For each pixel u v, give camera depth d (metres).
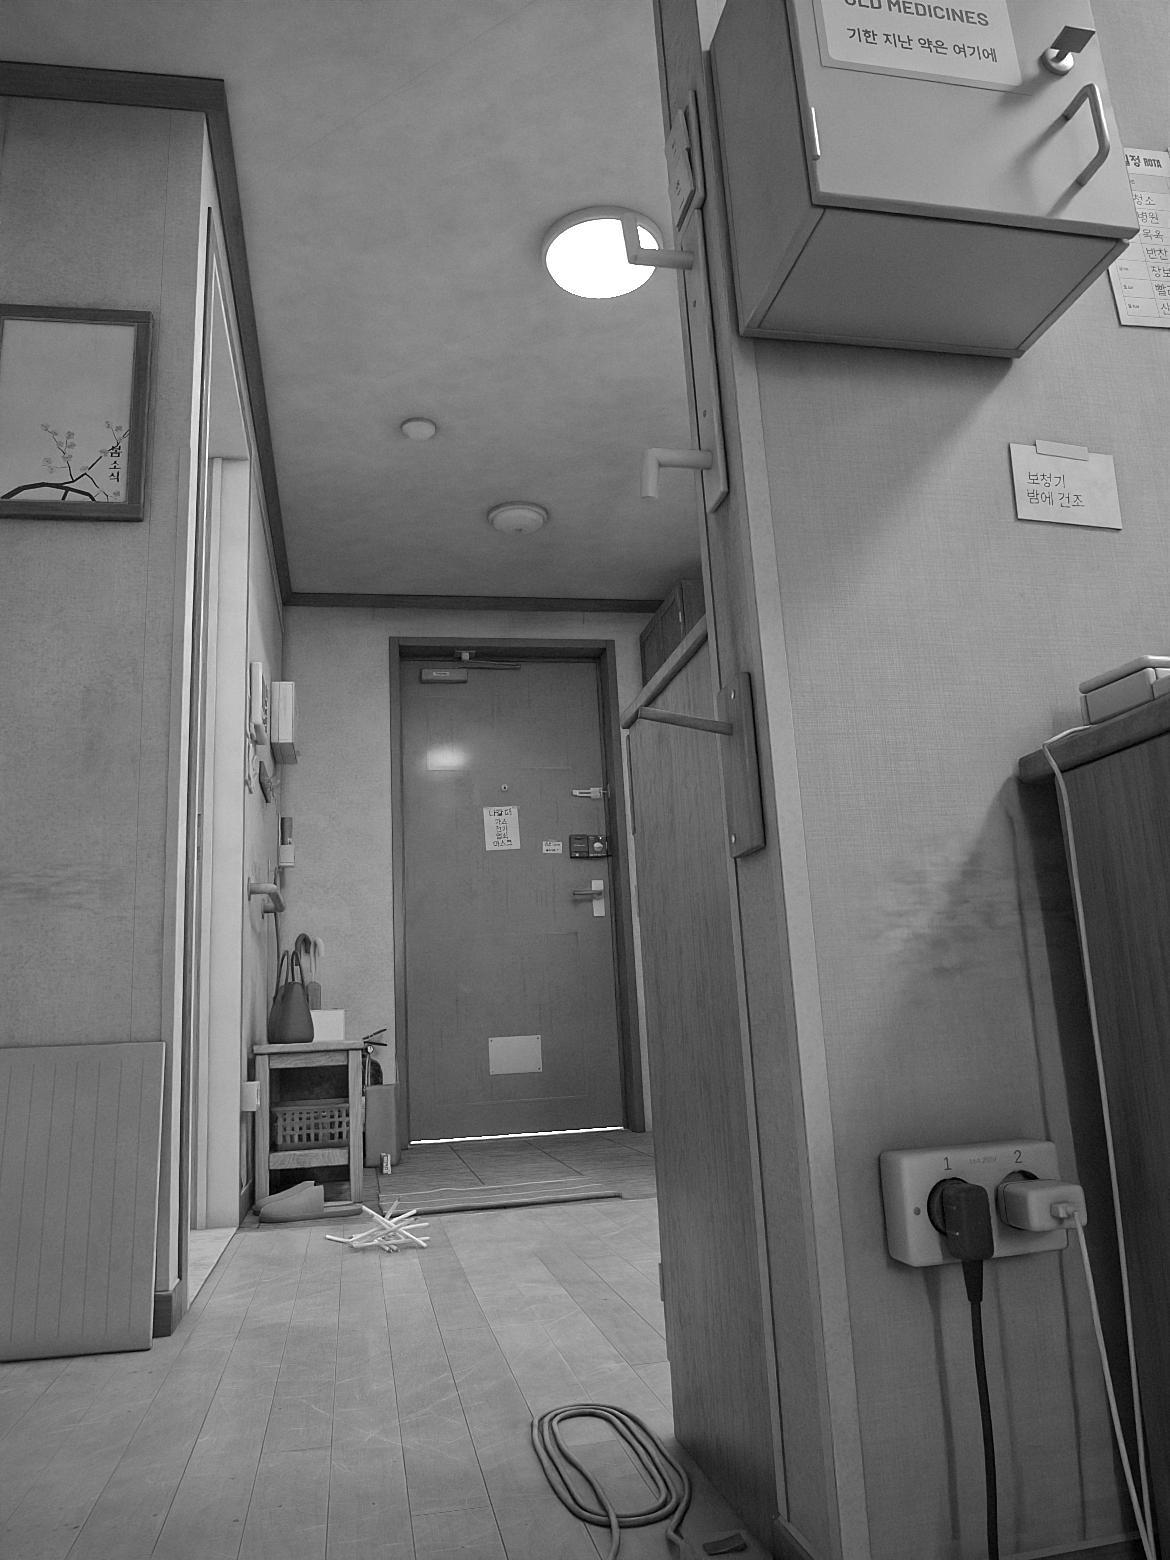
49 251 2.090
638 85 2.282
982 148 0.809
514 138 2.405
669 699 1.188
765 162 0.863
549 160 2.473
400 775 4.736
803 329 0.921
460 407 3.449
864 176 0.780
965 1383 0.764
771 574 0.882
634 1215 2.596
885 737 0.869
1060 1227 0.719
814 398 0.931
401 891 4.623
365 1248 2.357
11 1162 1.688
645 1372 1.412
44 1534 1.003
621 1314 1.707
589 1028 4.801
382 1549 0.950
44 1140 1.709
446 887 4.826
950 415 0.954
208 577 3.055
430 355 3.174
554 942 4.860
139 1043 1.791
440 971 4.737
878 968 0.824
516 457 3.772
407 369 3.235
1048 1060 0.832
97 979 1.809
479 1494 1.058
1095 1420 0.775
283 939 4.493
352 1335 1.663
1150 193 1.061
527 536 4.384
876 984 0.820
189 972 1.956
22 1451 1.221
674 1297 1.181
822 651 0.876
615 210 2.623
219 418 2.933
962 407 0.958
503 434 3.621
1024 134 0.820
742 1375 0.972
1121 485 0.972
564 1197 2.863
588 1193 2.910
